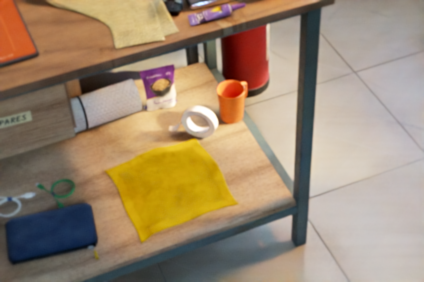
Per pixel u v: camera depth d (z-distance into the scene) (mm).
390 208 2063
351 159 2195
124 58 1360
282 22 2664
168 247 1793
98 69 1354
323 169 2172
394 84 2413
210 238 1827
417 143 2229
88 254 1783
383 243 1982
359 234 2006
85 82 2483
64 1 1473
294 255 1968
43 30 1419
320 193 2110
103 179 1947
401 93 2382
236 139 2028
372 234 2004
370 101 2363
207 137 2038
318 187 2126
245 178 1929
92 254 1783
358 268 1931
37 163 1997
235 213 1851
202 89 2174
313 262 1950
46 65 1346
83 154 2013
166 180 1933
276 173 1937
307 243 1993
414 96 2370
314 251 1974
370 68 2472
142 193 1906
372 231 2011
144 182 1932
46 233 1801
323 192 2112
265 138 2269
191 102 2137
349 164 2181
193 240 1812
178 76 2218
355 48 2547
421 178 2133
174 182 1927
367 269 1928
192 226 1829
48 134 1443
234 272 1939
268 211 1852
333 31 2616
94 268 1755
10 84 1314
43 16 1450
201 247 1999
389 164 2175
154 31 1395
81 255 1782
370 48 2543
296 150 1771
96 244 1803
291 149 2233
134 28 1403
